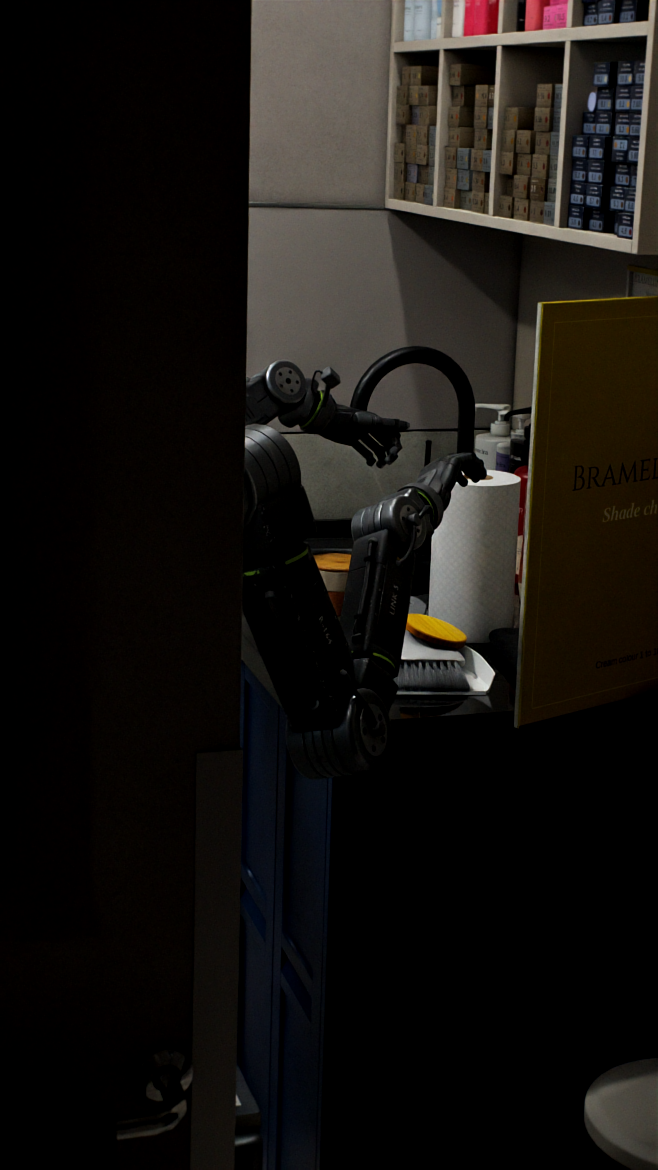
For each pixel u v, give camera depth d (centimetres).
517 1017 241.4
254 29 297.5
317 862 232.7
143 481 104.1
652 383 225.0
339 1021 233.2
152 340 102.3
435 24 287.5
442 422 323.2
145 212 100.5
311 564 192.9
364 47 303.8
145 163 99.8
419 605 252.8
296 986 247.1
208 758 109.3
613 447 222.8
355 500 321.6
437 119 284.7
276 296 308.3
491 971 238.5
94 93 98.1
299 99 302.5
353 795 226.0
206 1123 115.3
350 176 308.3
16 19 96.0
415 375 319.5
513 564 259.0
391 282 314.0
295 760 196.7
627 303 219.0
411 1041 237.2
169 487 104.6
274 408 253.8
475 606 256.7
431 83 295.8
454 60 282.1
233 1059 114.8
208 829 110.5
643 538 230.1
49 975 109.7
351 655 197.3
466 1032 239.5
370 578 208.4
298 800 243.0
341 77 303.8
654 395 225.7
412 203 297.2
